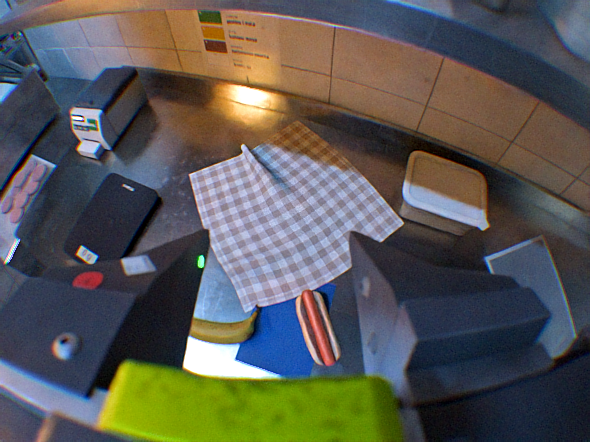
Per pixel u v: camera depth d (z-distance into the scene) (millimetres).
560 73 127
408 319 55
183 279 90
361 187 626
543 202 574
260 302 520
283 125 711
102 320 51
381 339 71
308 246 563
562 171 495
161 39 658
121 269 73
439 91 516
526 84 149
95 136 653
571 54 143
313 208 605
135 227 573
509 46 136
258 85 700
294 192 621
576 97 131
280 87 680
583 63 140
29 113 701
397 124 636
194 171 655
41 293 55
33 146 776
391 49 487
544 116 428
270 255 549
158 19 600
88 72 889
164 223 596
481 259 545
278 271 545
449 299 59
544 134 458
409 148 655
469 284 67
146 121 739
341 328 498
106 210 593
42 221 604
